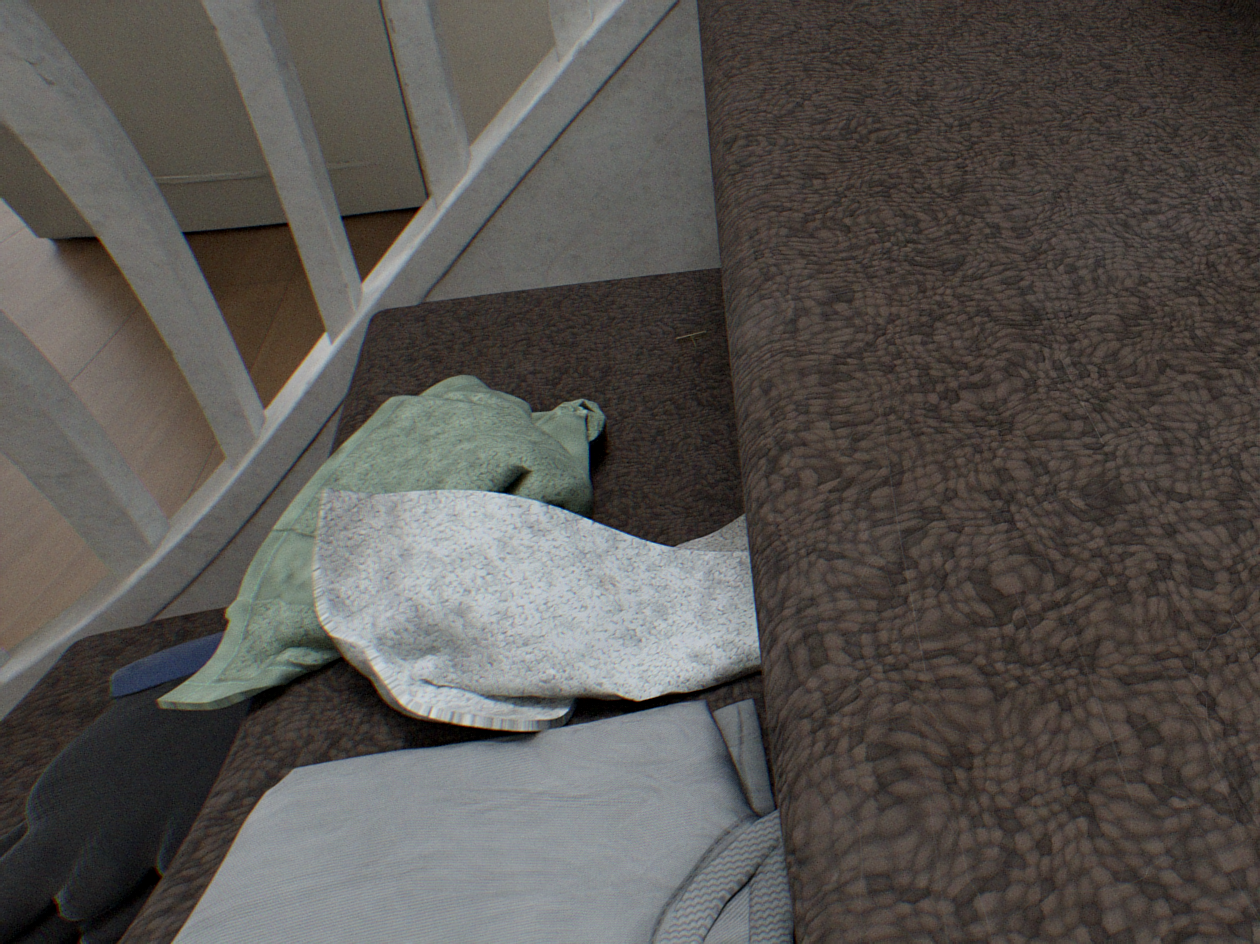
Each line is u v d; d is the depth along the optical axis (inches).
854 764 8.14
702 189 27.34
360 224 75.48
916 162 15.75
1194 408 11.78
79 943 22.49
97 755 23.44
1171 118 17.62
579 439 21.39
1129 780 8.21
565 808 15.65
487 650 17.34
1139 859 7.72
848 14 20.10
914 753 8.25
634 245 27.50
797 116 16.63
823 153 15.75
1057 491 10.61
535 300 26.80
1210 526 10.39
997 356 12.25
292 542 18.56
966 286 13.32
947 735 8.40
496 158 25.19
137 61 66.55
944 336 12.47
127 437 56.92
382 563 17.67
